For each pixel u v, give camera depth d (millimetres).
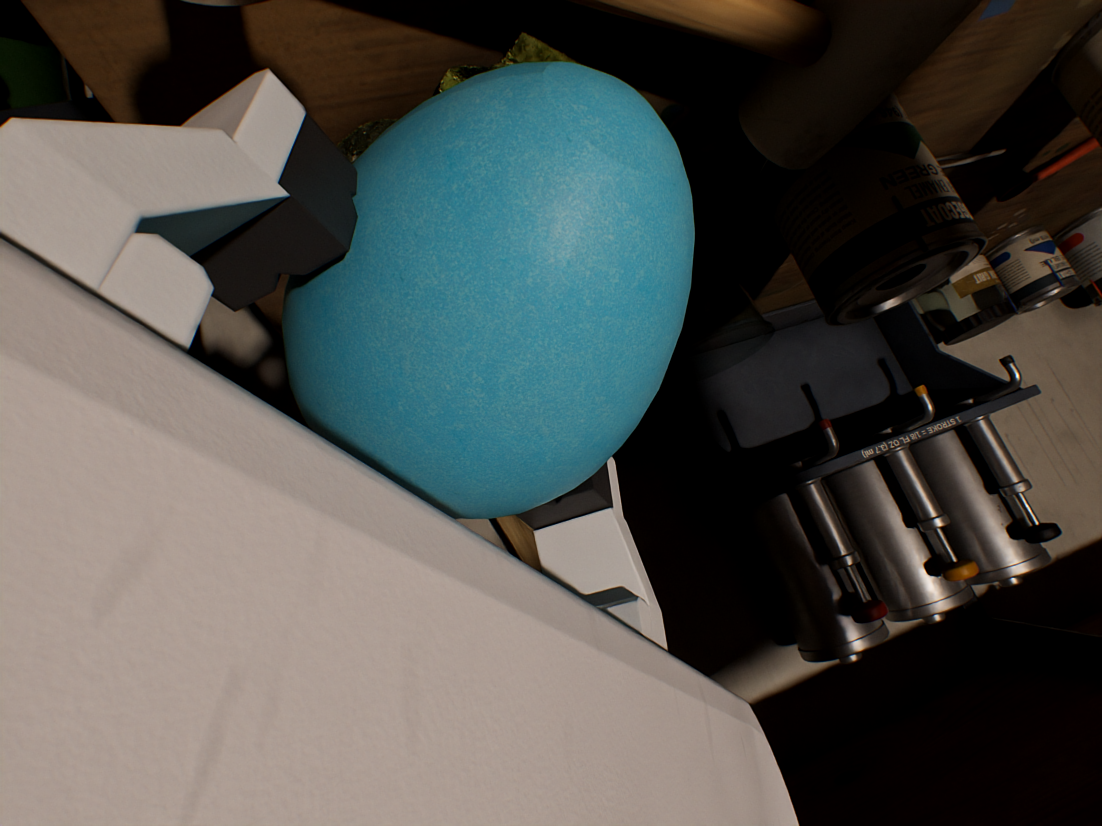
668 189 67
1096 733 498
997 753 525
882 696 704
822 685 698
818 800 562
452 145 63
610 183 62
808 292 743
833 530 599
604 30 275
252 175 53
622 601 109
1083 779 446
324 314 71
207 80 231
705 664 687
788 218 416
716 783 89
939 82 413
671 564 720
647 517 735
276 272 65
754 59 328
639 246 66
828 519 602
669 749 75
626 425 84
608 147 62
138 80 222
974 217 702
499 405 69
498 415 70
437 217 62
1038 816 425
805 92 298
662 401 770
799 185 399
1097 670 607
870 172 372
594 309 66
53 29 197
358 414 74
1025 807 440
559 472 82
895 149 373
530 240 61
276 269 65
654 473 755
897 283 407
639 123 65
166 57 218
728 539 740
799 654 706
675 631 695
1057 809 425
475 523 702
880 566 667
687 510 745
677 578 715
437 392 68
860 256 373
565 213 61
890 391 825
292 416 713
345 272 68
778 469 762
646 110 67
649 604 112
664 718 77
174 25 209
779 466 764
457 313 64
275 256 63
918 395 592
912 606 645
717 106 353
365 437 75
